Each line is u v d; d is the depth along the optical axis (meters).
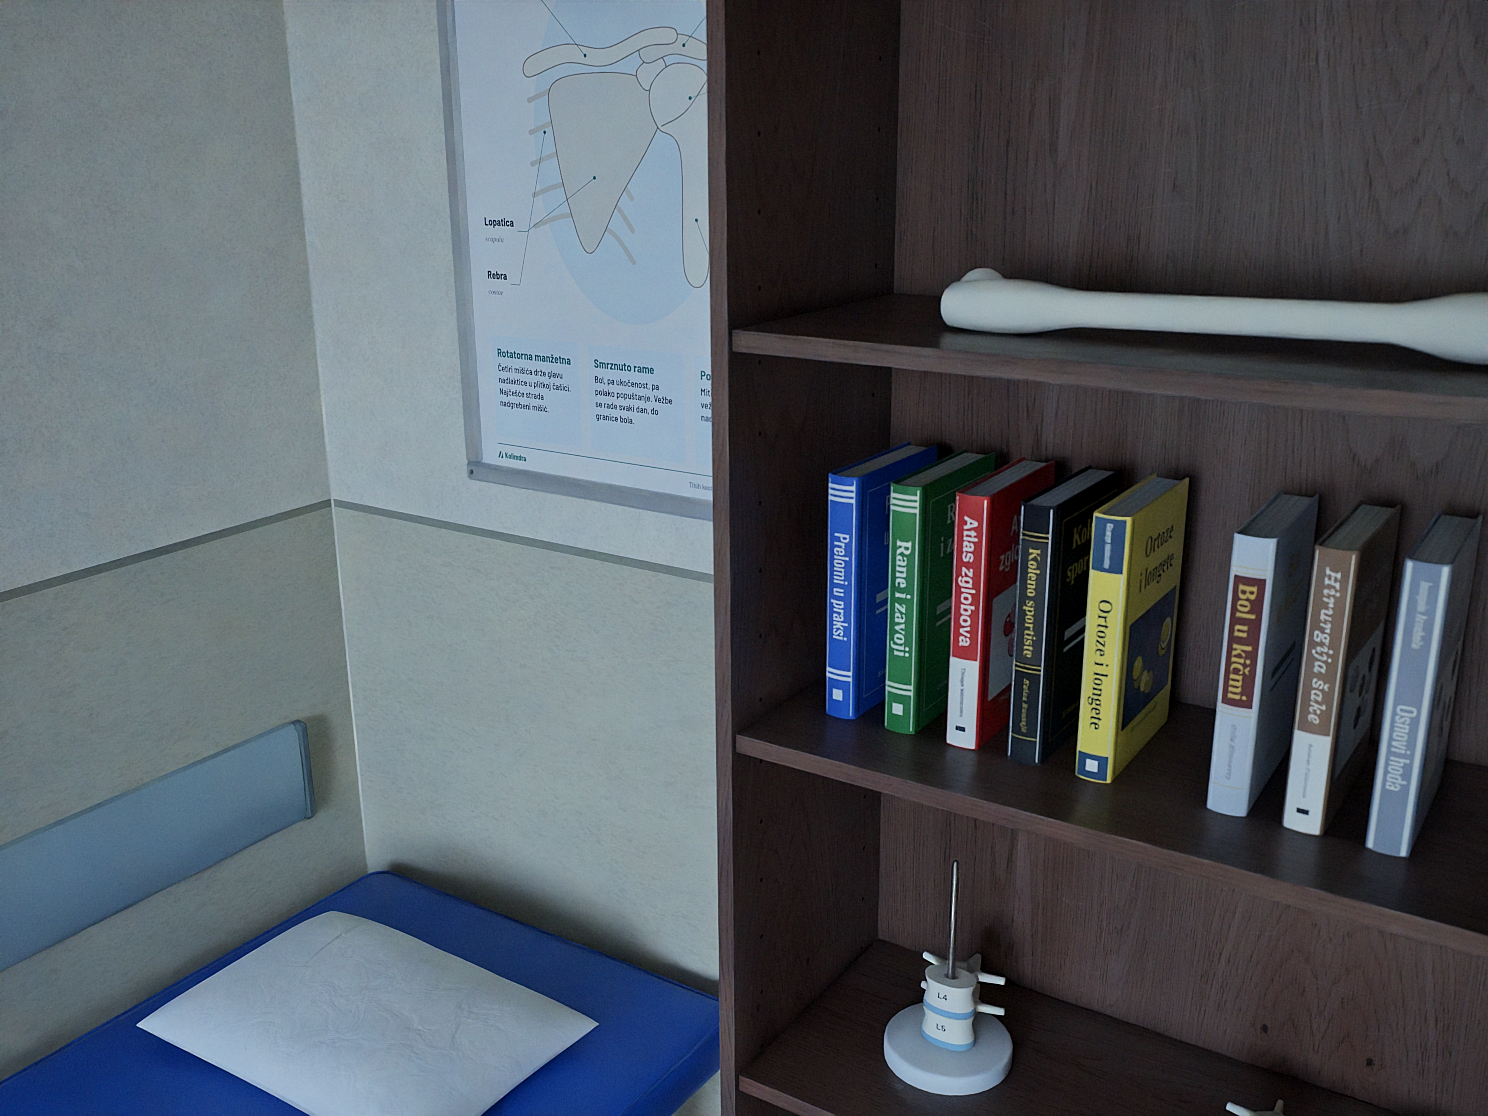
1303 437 1.260
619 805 1.875
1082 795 1.198
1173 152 1.258
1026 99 1.318
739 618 1.295
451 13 1.675
